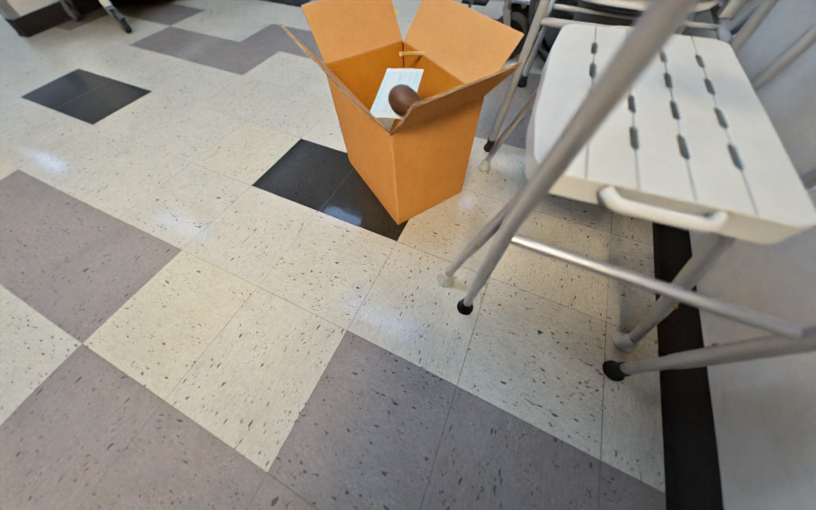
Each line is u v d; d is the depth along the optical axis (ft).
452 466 1.741
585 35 1.817
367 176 2.919
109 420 1.920
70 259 2.648
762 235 1.036
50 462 1.796
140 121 3.879
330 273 2.503
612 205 1.073
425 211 2.888
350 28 2.406
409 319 2.252
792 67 1.916
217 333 2.228
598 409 1.894
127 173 3.296
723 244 1.242
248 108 4.023
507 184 3.079
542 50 4.142
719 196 1.039
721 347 1.290
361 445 1.806
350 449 1.797
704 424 1.614
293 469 1.750
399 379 2.011
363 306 2.322
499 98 4.040
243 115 3.927
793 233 0.998
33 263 2.632
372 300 2.350
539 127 1.298
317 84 4.369
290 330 2.225
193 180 3.212
